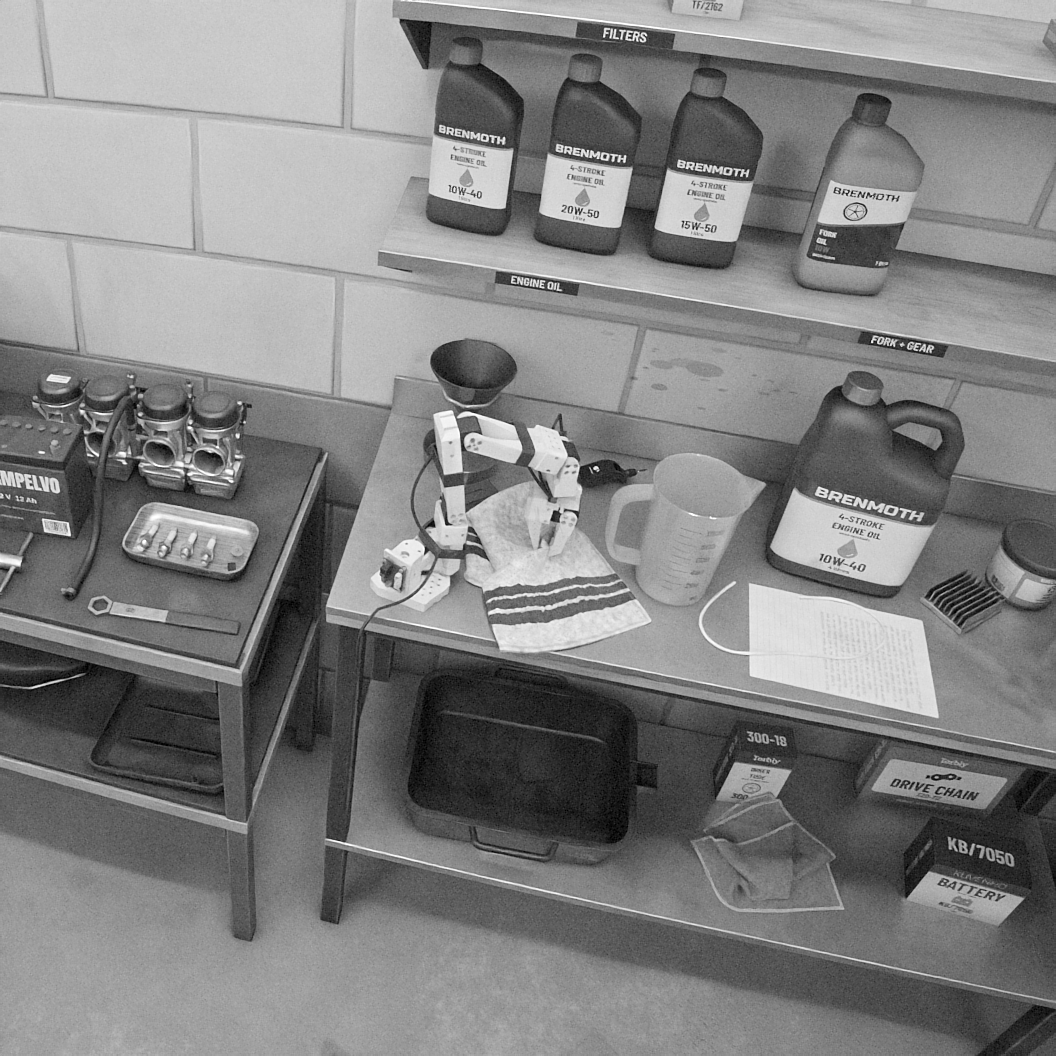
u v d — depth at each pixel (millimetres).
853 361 1434
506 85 1219
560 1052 1793
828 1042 1787
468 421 1271
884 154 1107
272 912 2006
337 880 1878
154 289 1702
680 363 1514
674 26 1040
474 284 1534
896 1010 1825
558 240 1288
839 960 1618
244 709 1507
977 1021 1802
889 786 1790
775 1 1121
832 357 1441
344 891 2039
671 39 1036
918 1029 1797
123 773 1721
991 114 1182
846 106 1228
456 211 1312
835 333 1179
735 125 1147
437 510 1369
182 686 1873
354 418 1749
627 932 1961
